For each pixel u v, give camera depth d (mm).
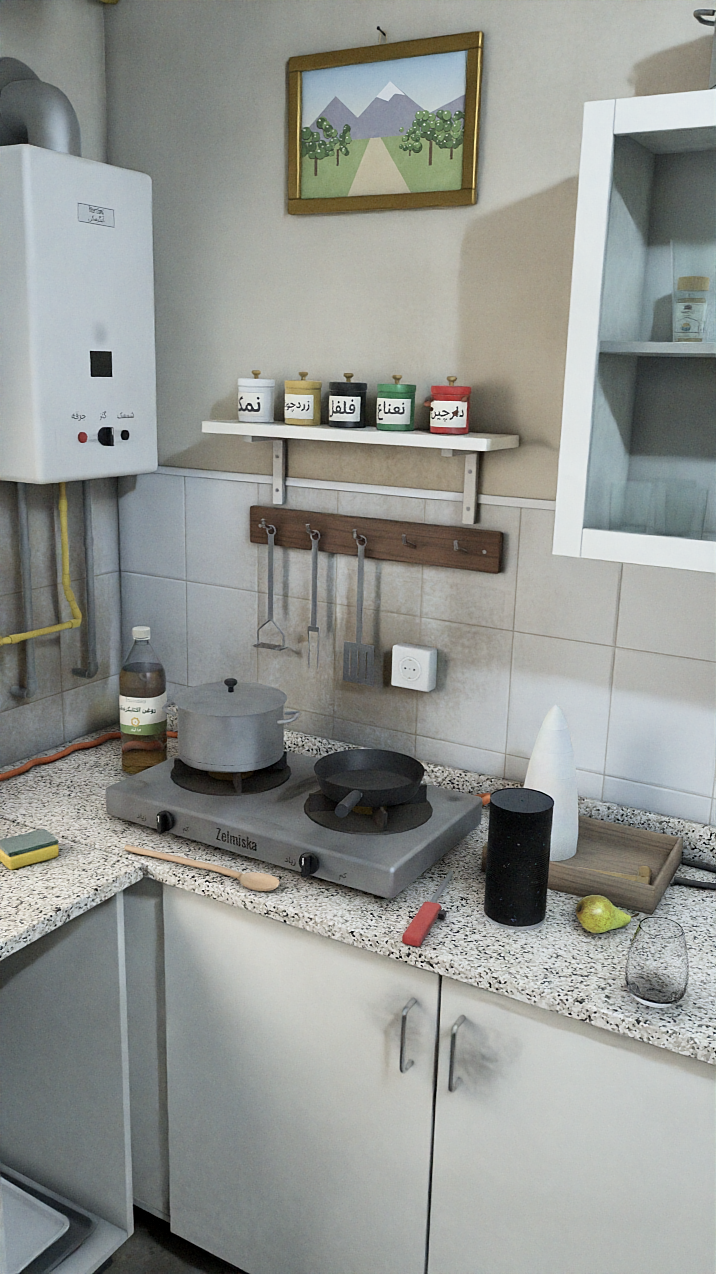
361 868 1731
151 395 2232
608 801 2009
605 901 1655
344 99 1986
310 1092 1802
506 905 1666
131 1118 2082
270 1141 1873
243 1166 1920
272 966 1788
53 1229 2037
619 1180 1532
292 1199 1874
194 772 2058
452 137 1898
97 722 2524
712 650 1855
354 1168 1786
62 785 2190
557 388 1900
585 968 1570
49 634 2349
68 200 1962
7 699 2271
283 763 2102
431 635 2129
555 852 1884
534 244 1869
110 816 2048
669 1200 1497
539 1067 1562
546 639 2007
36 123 1993
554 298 1871
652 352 1533
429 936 1647
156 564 2455
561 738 1861
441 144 1911
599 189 1485
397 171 1963
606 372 1678
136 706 2213
